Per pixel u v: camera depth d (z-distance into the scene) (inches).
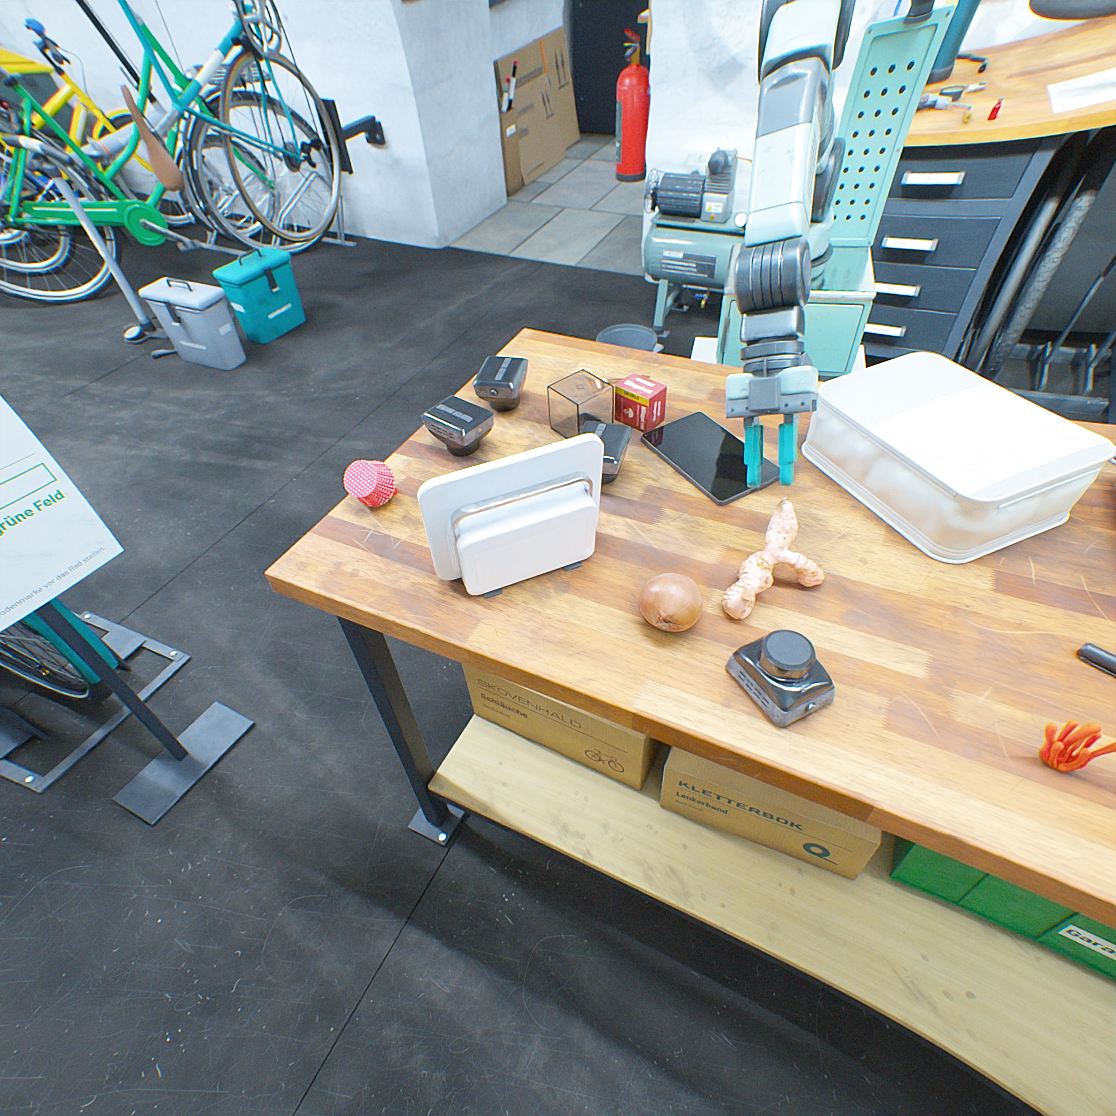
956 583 33.94
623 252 146.35
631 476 41.28
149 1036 52.21
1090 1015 43.65
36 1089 51.53
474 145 153.46
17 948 57.26
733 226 107.07
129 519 93.25
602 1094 47.73
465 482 30.88
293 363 120.78
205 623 79.50
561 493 33.19
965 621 32.31
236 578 84.36
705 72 109.86
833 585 34.29
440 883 57.69
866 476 37.42
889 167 48.86
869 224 51.50
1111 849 25.24
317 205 160.08
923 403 36.84
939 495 33.45
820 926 46.47
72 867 60.94
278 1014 52.12
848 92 46.69
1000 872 25.75
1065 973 44.82
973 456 33.65
